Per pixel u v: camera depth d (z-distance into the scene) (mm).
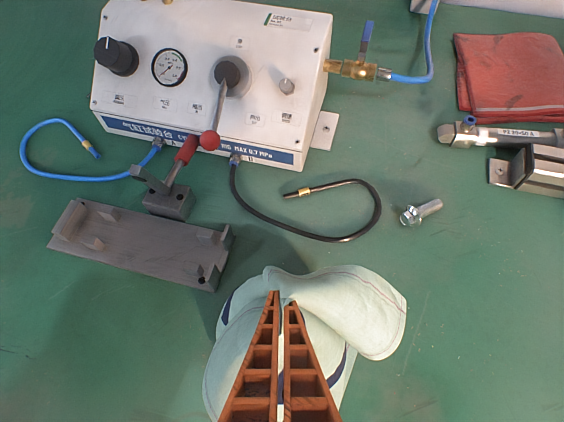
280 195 421
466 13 576
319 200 417
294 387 121
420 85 502
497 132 429
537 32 550
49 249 393
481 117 464
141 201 422
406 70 517
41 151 461
